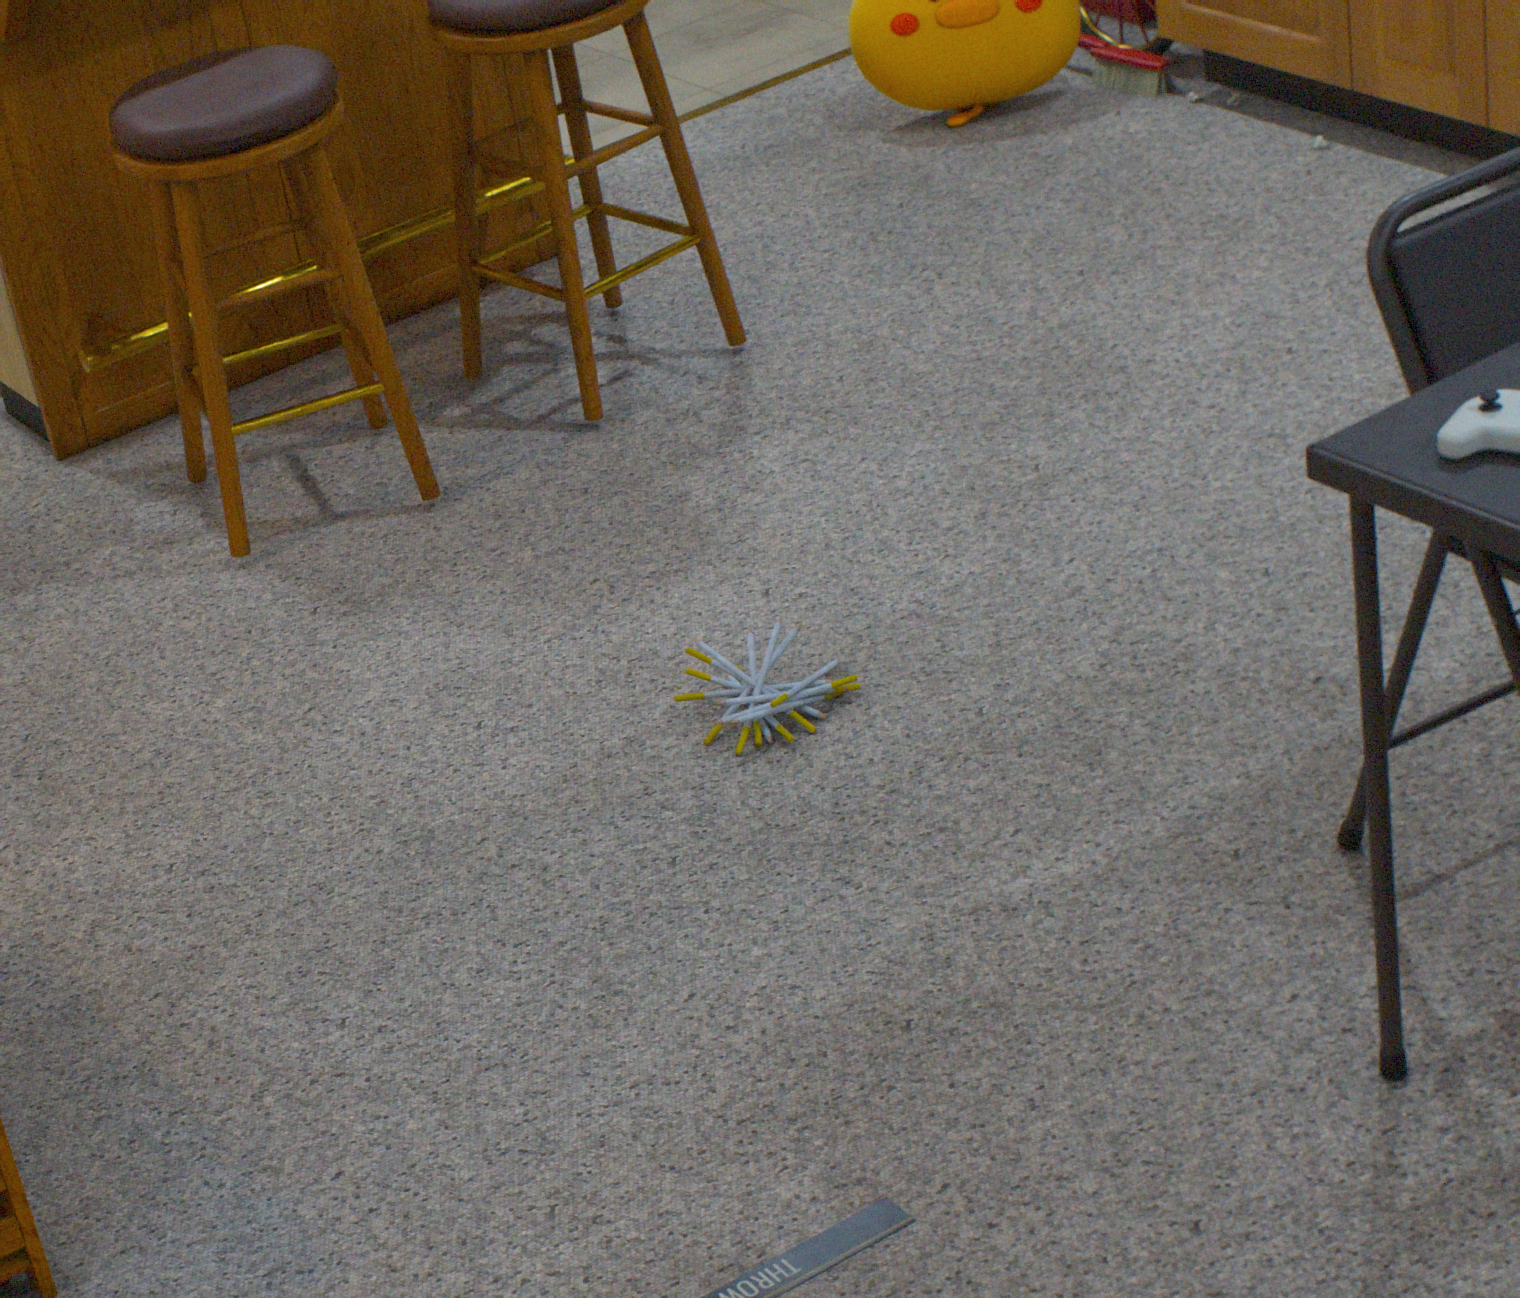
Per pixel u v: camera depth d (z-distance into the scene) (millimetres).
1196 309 4851
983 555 4356
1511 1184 3121
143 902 4048
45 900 4099
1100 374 4735
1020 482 4507
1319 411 4506
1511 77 4837
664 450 4814
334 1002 3780
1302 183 5153
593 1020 3647
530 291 4922
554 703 4256
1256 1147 3240
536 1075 3582
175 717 4430
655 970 3704
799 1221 3286
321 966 3848
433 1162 3488
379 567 4682
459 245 5009
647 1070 3549
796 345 5027
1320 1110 3268
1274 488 4350
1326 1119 3254
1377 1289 3038
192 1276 3408
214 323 4622
